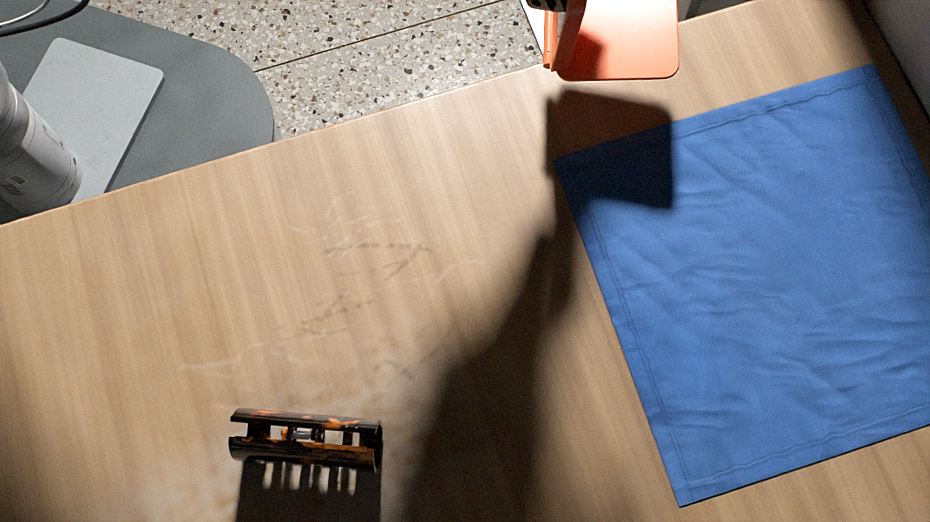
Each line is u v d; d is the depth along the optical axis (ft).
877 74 2.095
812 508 1.799
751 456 1.825
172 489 1.793
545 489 1.804
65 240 1.948
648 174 2.010
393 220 1.972
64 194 3.463
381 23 4.945
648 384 1.868
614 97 2.070
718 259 1.951
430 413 1.847
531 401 1.857
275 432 1.830
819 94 2.077
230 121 3.669
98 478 1.797
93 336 1.885
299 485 1.799
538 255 1.952
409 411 1.847
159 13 4.948
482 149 2.026
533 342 1.894
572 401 1.858
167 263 1.936
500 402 1.855
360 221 1.971
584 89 2.075
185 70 3.737
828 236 1.971
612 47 1.904
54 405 1.840
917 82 2.081
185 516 1.778
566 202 1.990
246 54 4.877
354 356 1.880
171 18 4.939
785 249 1.960
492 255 1.951
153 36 3.784
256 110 3.686
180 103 3.691
